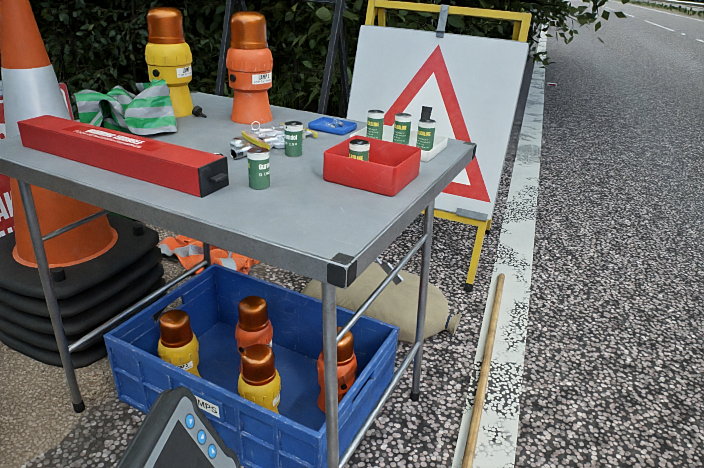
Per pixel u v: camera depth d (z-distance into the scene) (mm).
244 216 707
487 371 1428
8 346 1432
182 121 1110
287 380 1378
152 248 1525
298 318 1420
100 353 1417
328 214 728
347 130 1082
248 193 779
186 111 1148
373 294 907
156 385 1179
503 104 1675
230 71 1076
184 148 806
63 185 805
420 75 1761
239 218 701
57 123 897
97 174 815
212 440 762
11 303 1315
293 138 918
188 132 1040
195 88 3009
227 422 1102
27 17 1164
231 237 673
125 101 1095
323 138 1050
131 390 1248
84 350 1407
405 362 1194
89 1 3382
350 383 1248
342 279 614
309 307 1382
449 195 1795
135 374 1205
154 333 1330
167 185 778
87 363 1387
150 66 1089
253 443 1089
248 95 1093
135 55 2930
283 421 994
